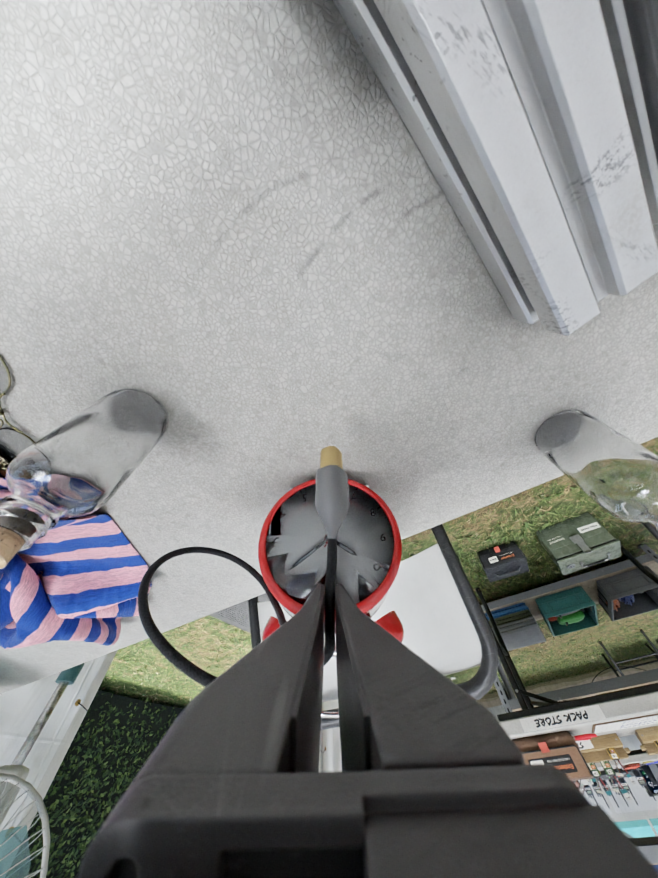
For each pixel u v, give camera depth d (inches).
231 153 4.37
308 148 4.38
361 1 3.22
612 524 60.60
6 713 34.80
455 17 2.74
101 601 9.89
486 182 3.63
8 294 5.32
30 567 9.72
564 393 7.18
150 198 4.63
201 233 4.94
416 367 6.59
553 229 3.81
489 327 6.13
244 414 7.09
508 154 3.35
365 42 3.61
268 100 4.06
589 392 7.20
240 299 5.58
